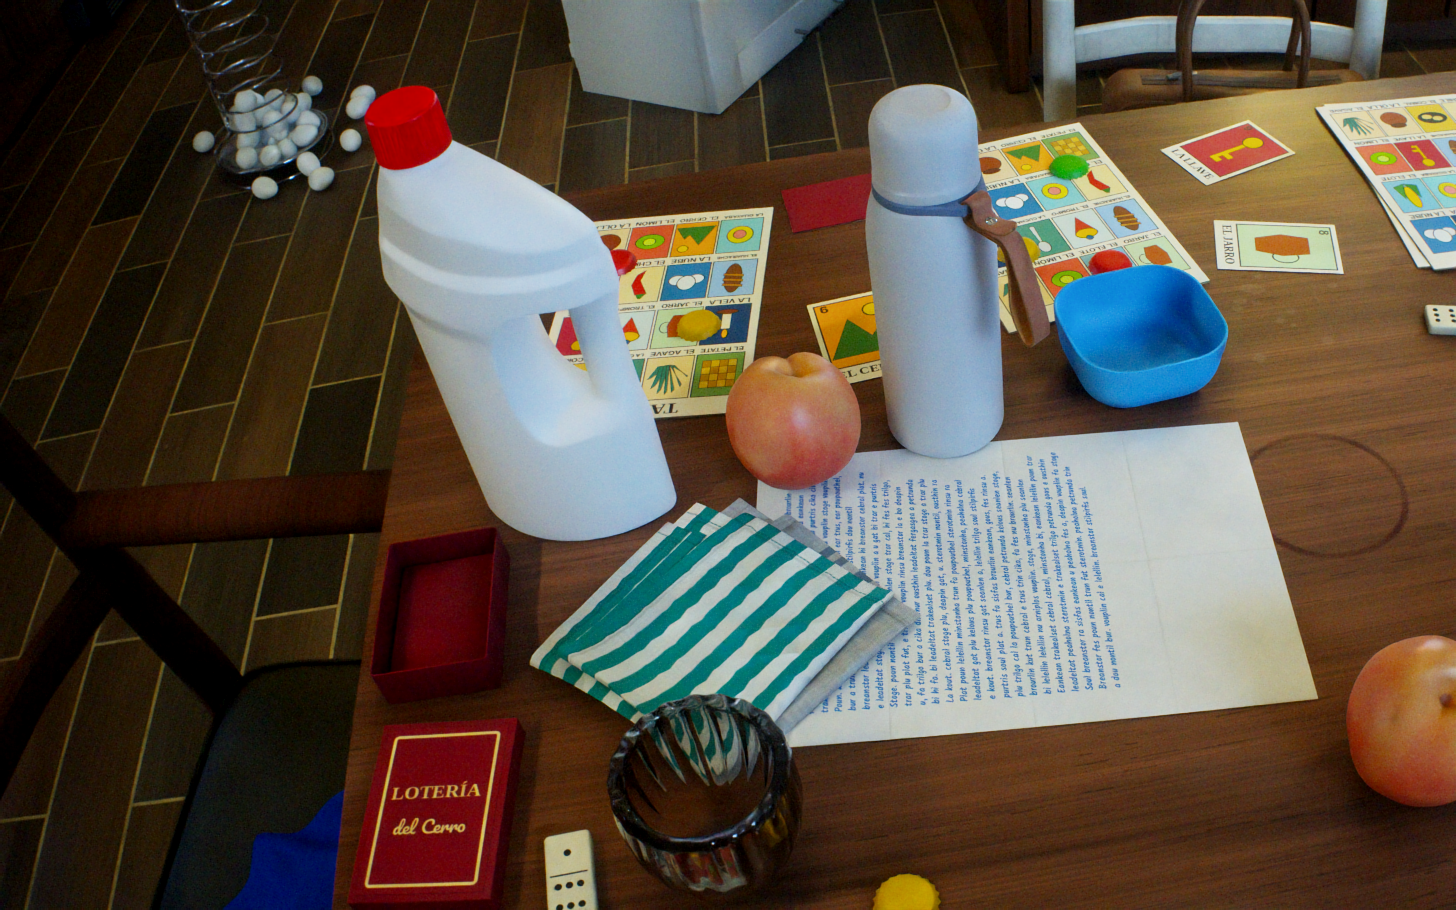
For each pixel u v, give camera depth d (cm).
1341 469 80.3
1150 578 74.9
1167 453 81.6
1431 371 86.1
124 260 236.8
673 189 103.6
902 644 72.3
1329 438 82.1
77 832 149.3
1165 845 63.6
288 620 172.8
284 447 196.8
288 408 203.1
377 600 75.6
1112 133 106.8
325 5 310.7
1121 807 65.2
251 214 244.0
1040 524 77.9
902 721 69.0
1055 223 98.0
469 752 66.4
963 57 269.2
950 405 78.1
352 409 202.1
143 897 143.3
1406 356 87.2
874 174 69.7
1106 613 73.3
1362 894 61.3
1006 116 252.3
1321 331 89.1
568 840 63.7
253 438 198.6
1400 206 98.4
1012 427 83.7
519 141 255.1
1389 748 60.4
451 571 75.7
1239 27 148.9
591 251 65.6
